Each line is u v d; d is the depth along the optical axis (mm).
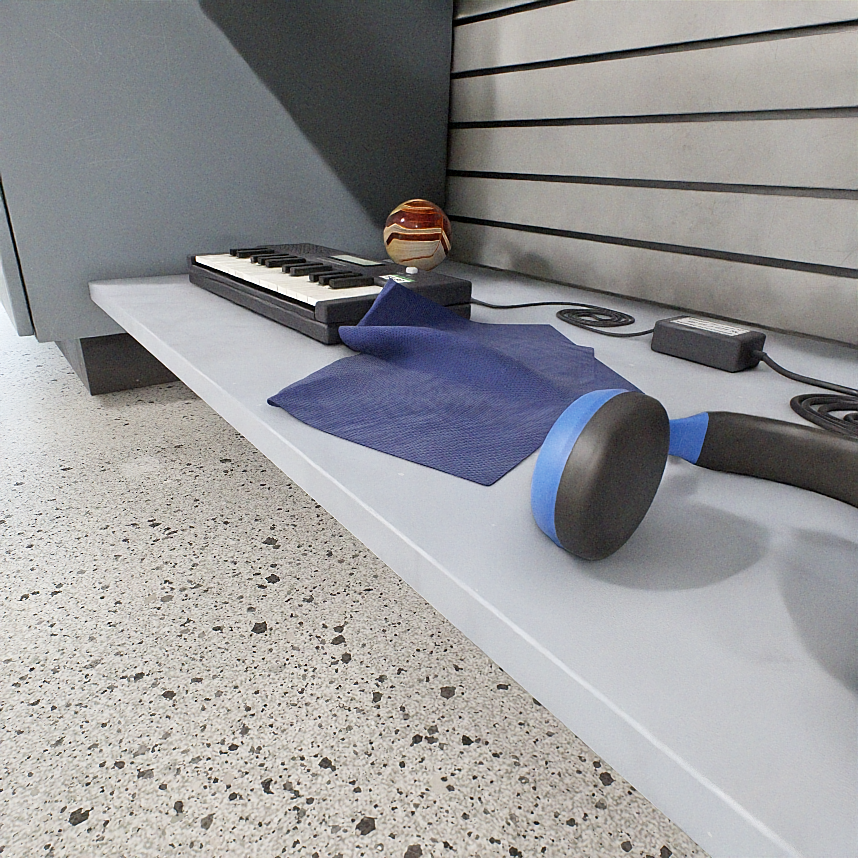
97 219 785
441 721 383
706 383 497
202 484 649
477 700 399
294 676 413
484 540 279
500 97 962
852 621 236
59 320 798
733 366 521
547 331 632
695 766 176
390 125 989
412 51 969
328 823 322
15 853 303
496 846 314
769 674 210
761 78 664
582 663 212
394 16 932
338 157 954
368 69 935
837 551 280
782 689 204
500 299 781
